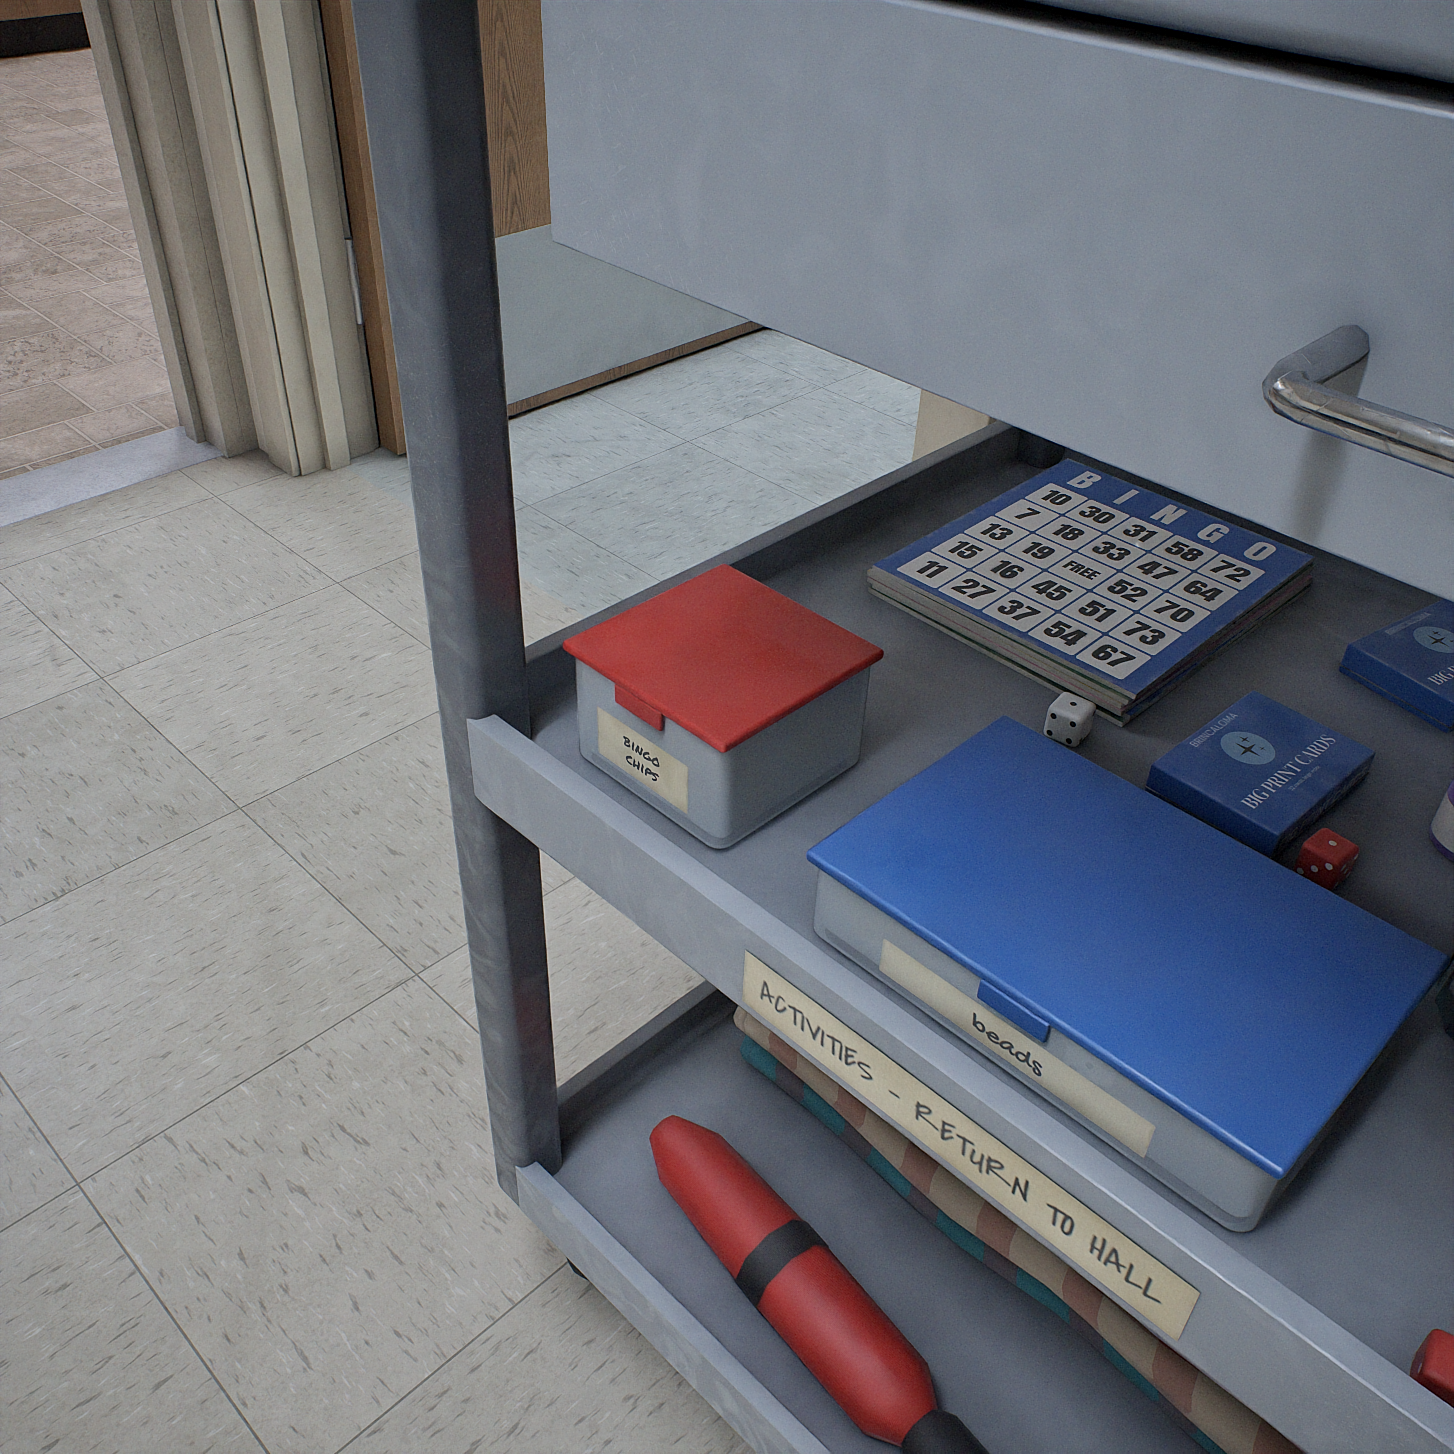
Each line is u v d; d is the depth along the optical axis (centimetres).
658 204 38.7
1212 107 26.6
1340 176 25.4
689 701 57.2
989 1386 76.6
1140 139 27.9
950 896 51.4
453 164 47.6
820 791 63.1
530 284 197.9
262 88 162.3
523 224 192.3
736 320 233.2
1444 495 26.6
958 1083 46.8
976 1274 82.0
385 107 46.5
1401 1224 46.1
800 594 76.7
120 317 234.8
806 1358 74.7
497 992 73.8
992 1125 46.4
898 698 69.2
